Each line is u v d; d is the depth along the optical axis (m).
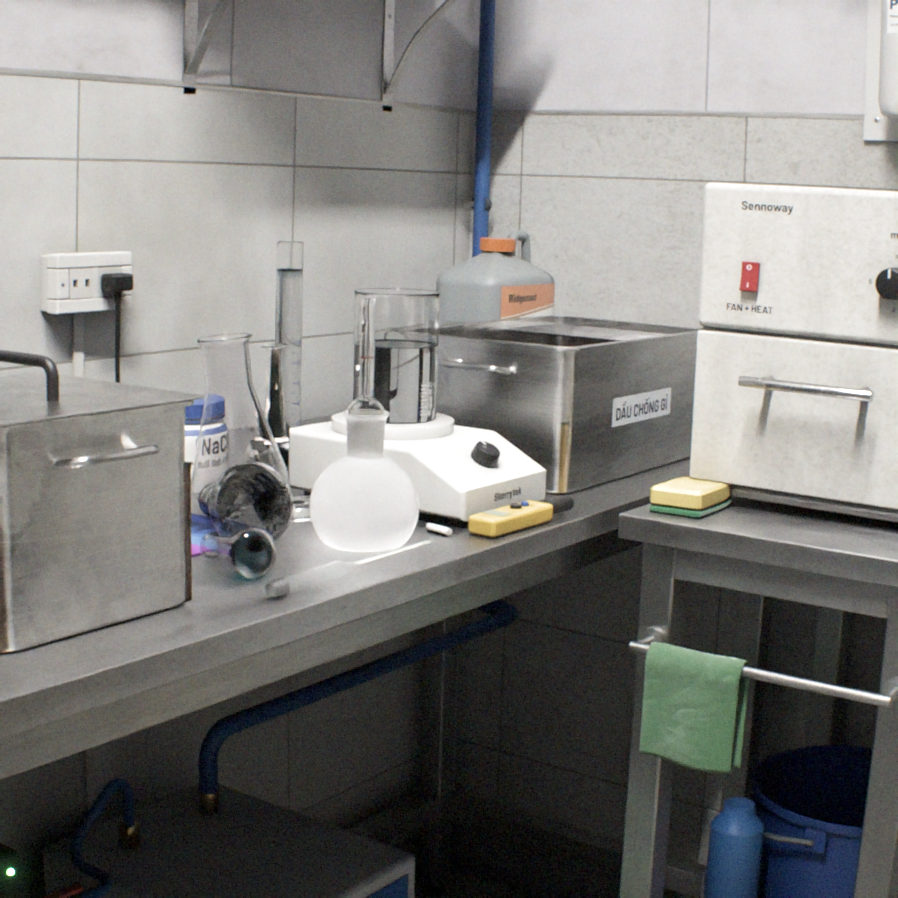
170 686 1.083
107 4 1.720
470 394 1.689
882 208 1.444
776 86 2.072
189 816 1.807
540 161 2.322
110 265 1.737
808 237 1.496
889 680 1.412
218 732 1.812
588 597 2.371
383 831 2.308
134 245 1.812
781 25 2.054
